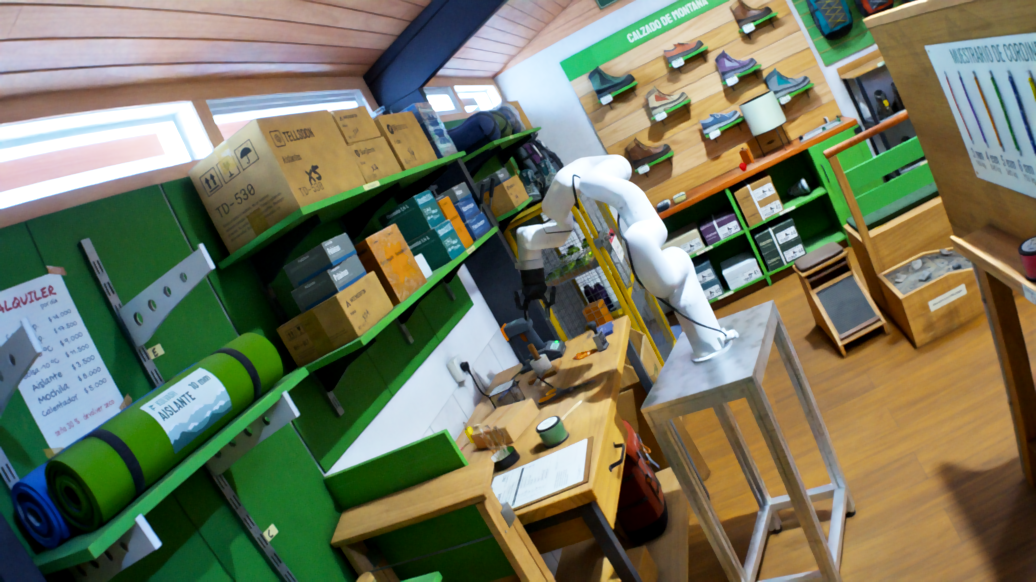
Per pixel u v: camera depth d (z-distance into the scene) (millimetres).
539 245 2110
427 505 1411
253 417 1071
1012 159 1023
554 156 4814
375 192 2012
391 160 2069
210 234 1579
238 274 1620
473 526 1517
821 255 3370
